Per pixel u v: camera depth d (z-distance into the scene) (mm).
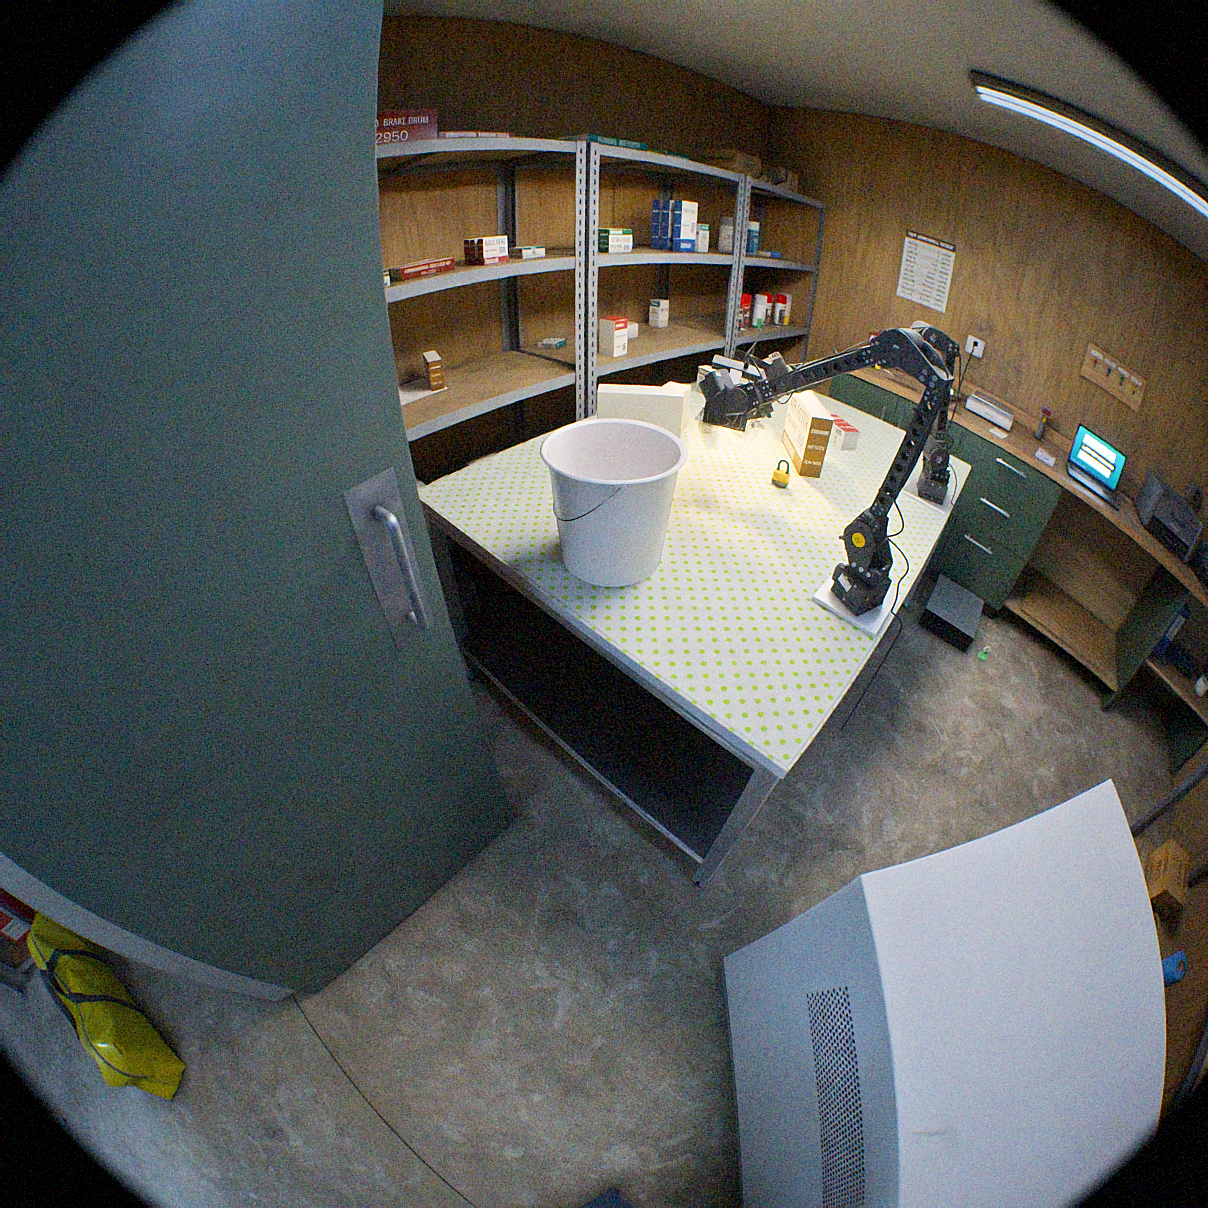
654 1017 1037
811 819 1472
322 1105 686
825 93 1284
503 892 1301
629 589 1039
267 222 299
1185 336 781
